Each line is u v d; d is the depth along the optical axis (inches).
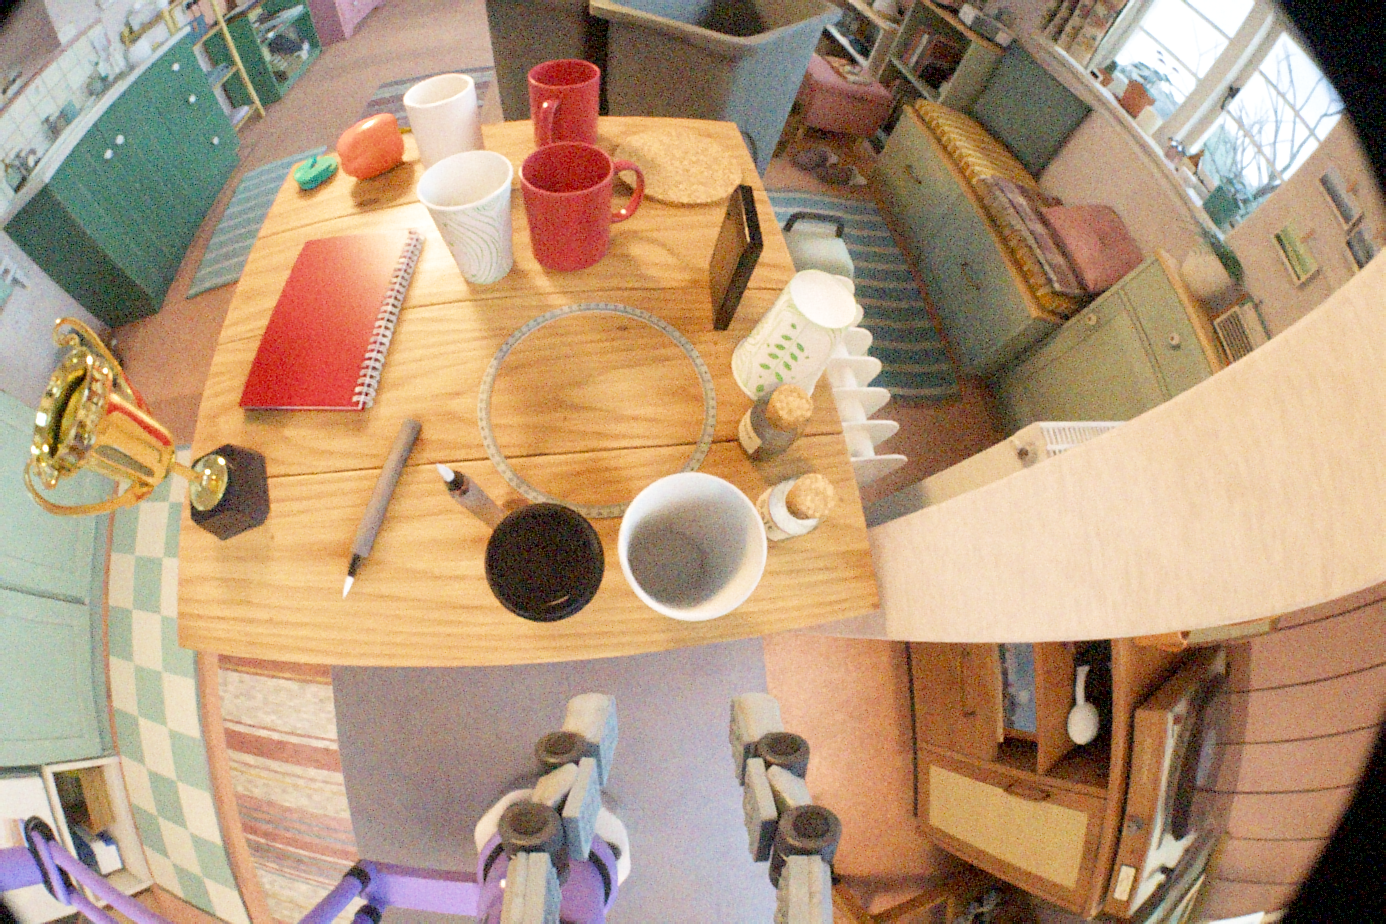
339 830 30.36
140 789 24.81
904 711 40.25
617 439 14.57
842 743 38.84
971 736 29.46
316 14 64.58
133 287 38.42
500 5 20.55
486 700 16.07
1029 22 34.00
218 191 54.04
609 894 10.83
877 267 58.72
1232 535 3.29
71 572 26.51
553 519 9.47
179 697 31.18
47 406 4.88
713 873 14.42
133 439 6.94
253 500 11.78
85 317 36.65
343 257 15.39
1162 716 12.94
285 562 12.09
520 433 14.31
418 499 13.30
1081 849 14.67
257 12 51.16
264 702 33.47
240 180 55.07
